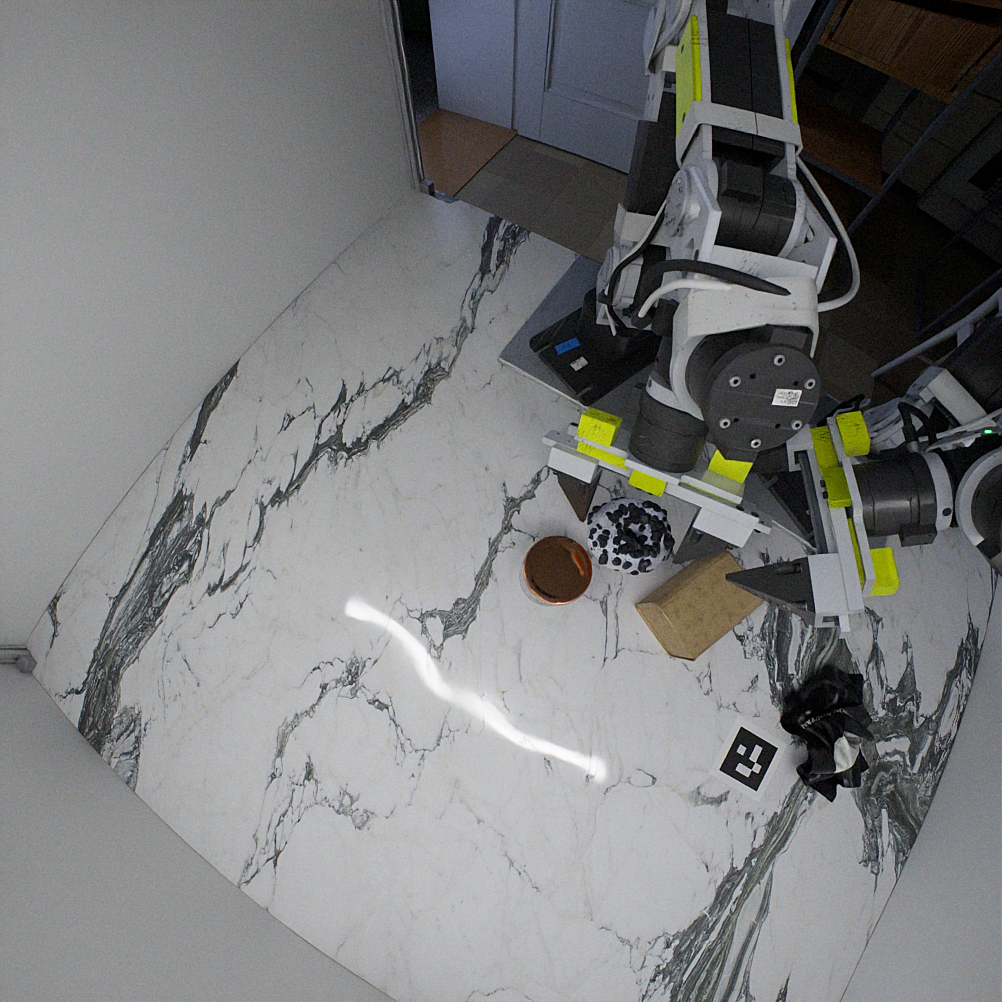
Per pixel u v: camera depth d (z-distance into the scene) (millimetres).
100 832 357
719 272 204
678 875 424
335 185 567
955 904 335
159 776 450
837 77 1784
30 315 327
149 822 418
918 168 1595
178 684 481
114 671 483
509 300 632
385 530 536
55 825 325
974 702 453
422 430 573
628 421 566
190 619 503
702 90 217
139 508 543
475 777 458
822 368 1473
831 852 423
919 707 468
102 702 472
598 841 438
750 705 477
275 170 473
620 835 439
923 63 799
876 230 1713
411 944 404
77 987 229
